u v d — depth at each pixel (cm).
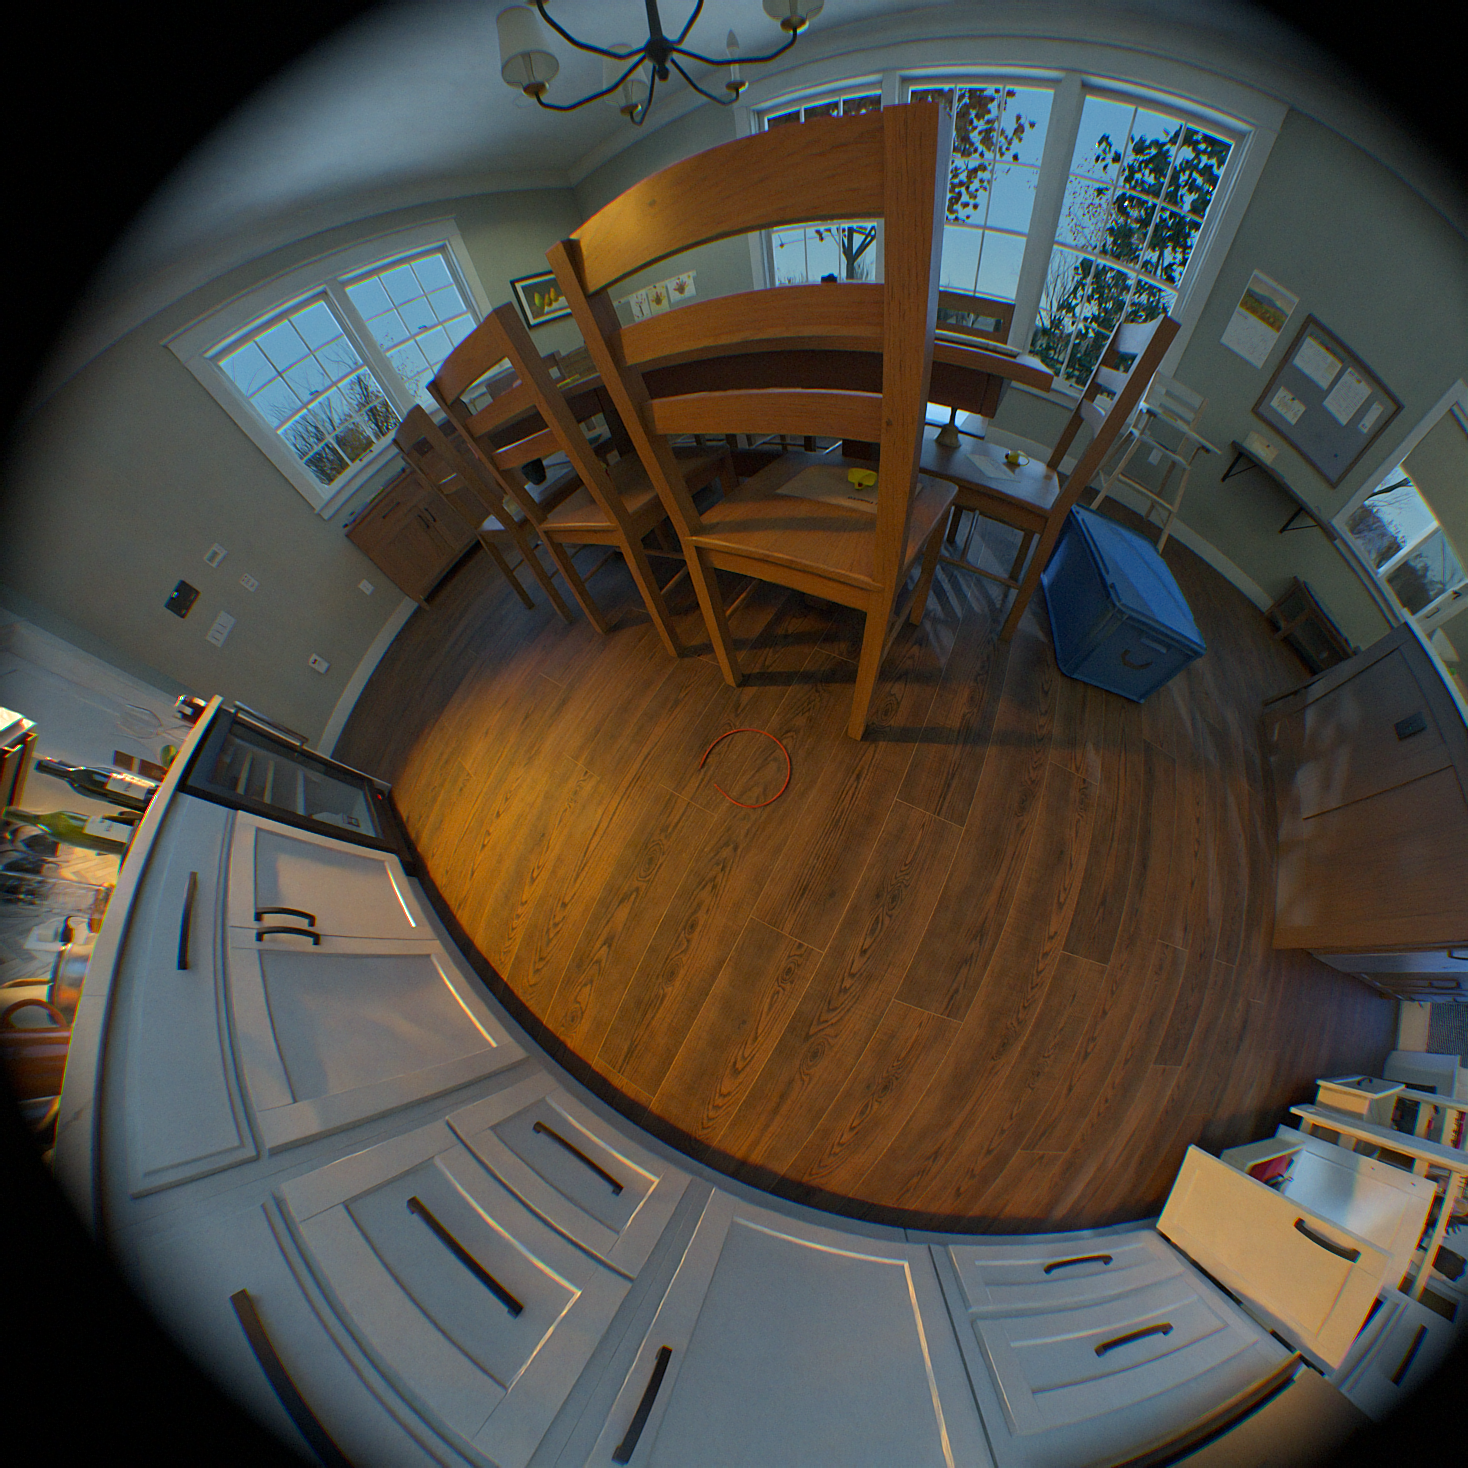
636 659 97.8
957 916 68.5
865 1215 37.4
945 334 24.2
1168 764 78.6
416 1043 23.3
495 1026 43.8
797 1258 20.4
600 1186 23.1
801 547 47.7
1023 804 77.1
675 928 69.2
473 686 100.4
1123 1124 38.4
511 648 105.9
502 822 78.9
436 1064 23.4
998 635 96.9
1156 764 78.9
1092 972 59.8
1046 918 66.4
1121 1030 51.8
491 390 51.5
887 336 14.2
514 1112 27.2
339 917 25.9
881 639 53.4
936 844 74.8
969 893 70.2
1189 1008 49.1
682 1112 51.2
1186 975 53.6
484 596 125.5
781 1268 17.6
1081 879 69.1
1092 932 63.7
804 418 24.8
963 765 81.6
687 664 95.8
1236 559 112.2
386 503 68.8
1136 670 77.0
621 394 24.6
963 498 63.9
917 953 66.0
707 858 75.2
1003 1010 59.2
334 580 67.5
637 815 79.4
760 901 71.5
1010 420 145.8
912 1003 61.8
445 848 75.3
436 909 67.1
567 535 64.8
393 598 119.1
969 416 83.2
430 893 69.0
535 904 70.3
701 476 69.3
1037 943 64.4
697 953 67.1
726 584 108.3
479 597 126.1
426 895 68.5
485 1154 15.2
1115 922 63.8
